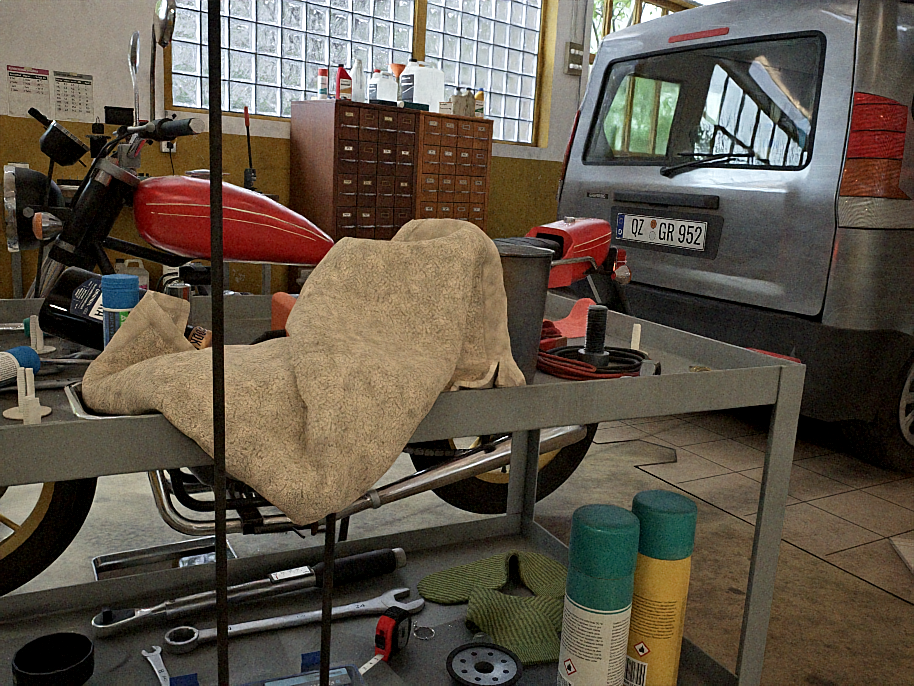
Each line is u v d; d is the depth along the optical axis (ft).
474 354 2.136
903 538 8.218
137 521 7.623
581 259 7.377
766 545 2.454
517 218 24.117
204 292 6.797
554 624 3.044
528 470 3.798
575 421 2.034
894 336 9.004
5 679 2.574
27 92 14.273
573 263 7.411
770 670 5.824
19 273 14.448
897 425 9.733
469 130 19.613
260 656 2.770
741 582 7.108
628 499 8.835
